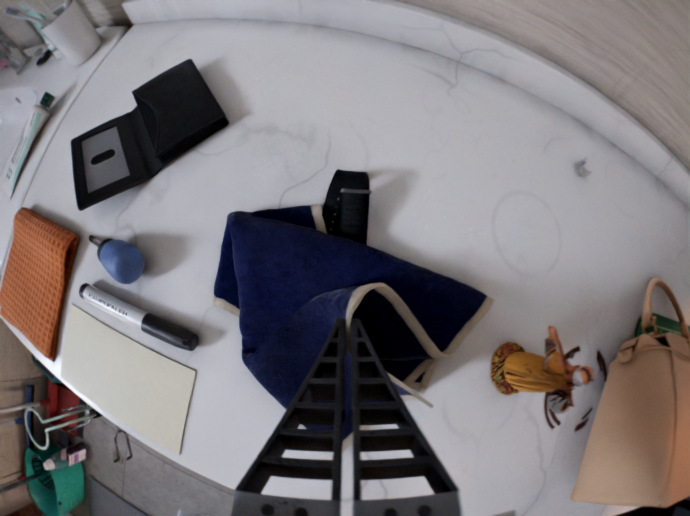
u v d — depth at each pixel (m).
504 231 0.243
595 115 0.249
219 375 0.218
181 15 0.293
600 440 0.155
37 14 0.194
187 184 0.249
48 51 0.306
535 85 0.262
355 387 0.126
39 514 0.652
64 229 0.229
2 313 0.211
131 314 0.210
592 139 0.268
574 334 0.224
